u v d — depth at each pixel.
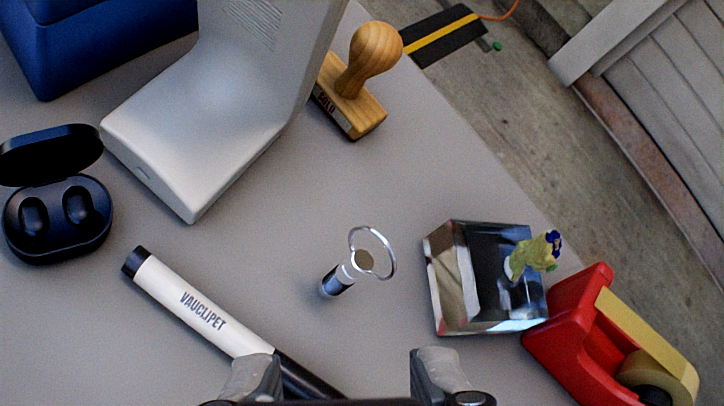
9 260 0.243
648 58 1.843
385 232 0.356
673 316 1.634
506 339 0.363
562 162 1.670
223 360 0.278
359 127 0.361
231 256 0.304
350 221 0.348
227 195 0.318
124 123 0.282
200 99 0.305
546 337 0.346
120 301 0.265
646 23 1.732
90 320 0.253
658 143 1.986
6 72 0.280
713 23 1.603
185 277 0.287
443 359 0.149
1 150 0.215
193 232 0.300
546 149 1.659
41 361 0.232
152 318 0.269
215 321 0.268
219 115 0.307
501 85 1.691
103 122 0.279
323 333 0.309
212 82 0.309
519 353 0.363
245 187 0.326
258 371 0.143
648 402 0.332
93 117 0.298
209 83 0.309
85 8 0.247
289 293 0.311
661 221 1.810
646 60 1.853
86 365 0.243
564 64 1.817
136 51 0.320
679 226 1.864
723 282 1.875
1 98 0.273
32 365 0.229
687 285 1.740
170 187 0.281
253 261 0.309
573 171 1.677
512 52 1.799
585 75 1.963
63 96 0.293
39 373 0.229
